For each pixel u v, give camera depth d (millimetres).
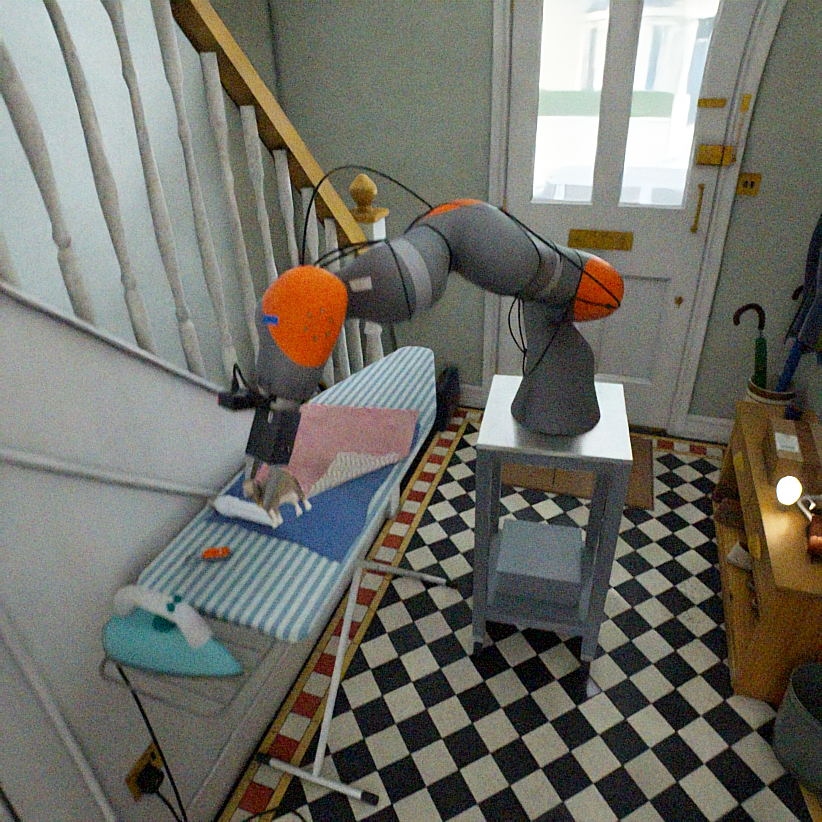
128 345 1021
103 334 965
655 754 1628
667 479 2691
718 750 1628
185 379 1192
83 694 1037
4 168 1629
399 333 3265
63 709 998
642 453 2856
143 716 1096
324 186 1593
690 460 2808
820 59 2119
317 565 1104
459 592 2169
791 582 1527
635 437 2991
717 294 2616
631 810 1506
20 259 1714
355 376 1763
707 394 2852
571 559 1853
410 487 2703
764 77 2181
